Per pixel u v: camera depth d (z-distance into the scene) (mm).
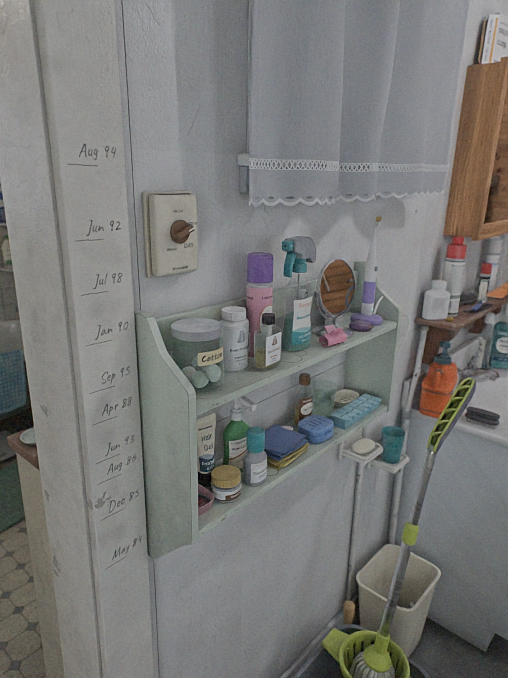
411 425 1717
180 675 1128
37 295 768
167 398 794
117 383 797
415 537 1265
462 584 1727
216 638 1201
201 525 863
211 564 1122
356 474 1579
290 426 1183
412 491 1774
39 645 1727
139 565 926
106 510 839
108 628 903
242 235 961
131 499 874
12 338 3278
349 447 1465
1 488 2538
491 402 1924
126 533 884
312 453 1086
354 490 1594
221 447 1057
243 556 1209
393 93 1130
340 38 864
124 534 881
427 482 1238
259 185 870
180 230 795
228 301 964
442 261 1706
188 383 768
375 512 1762
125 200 735
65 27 623
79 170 674
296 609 1477
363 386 1350
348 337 1112
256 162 848
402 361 1648
